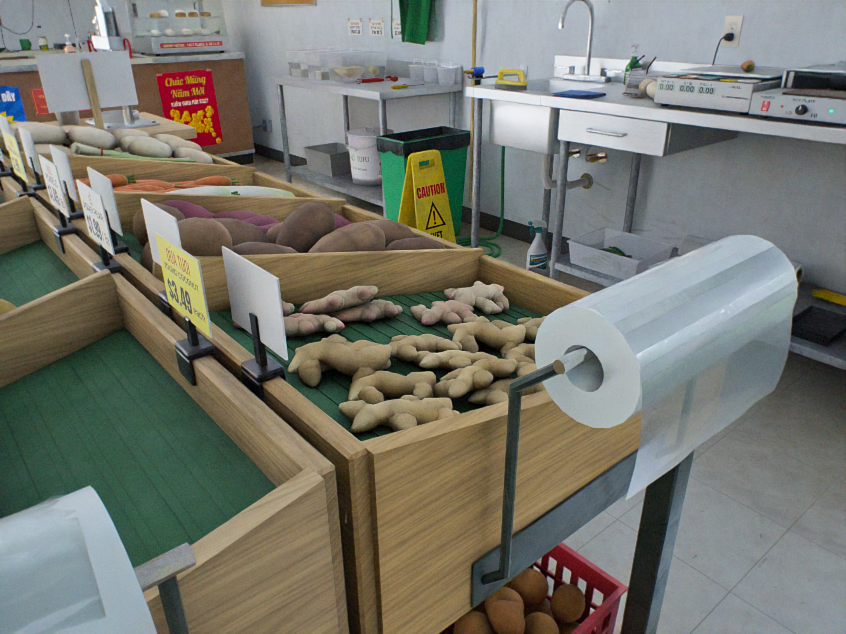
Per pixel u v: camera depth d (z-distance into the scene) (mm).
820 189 2450
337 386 719
